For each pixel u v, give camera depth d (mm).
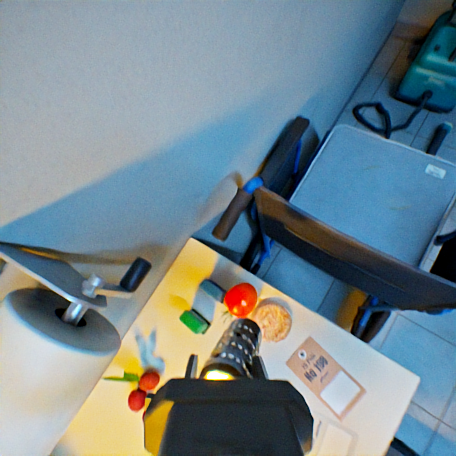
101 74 252
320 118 1121
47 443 228
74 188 289
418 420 1084
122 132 305
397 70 1541
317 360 485
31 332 206
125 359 551
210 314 544
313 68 741
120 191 349
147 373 512
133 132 319
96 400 539
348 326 1225
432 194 775
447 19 1252
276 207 596
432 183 784
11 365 202
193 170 475
